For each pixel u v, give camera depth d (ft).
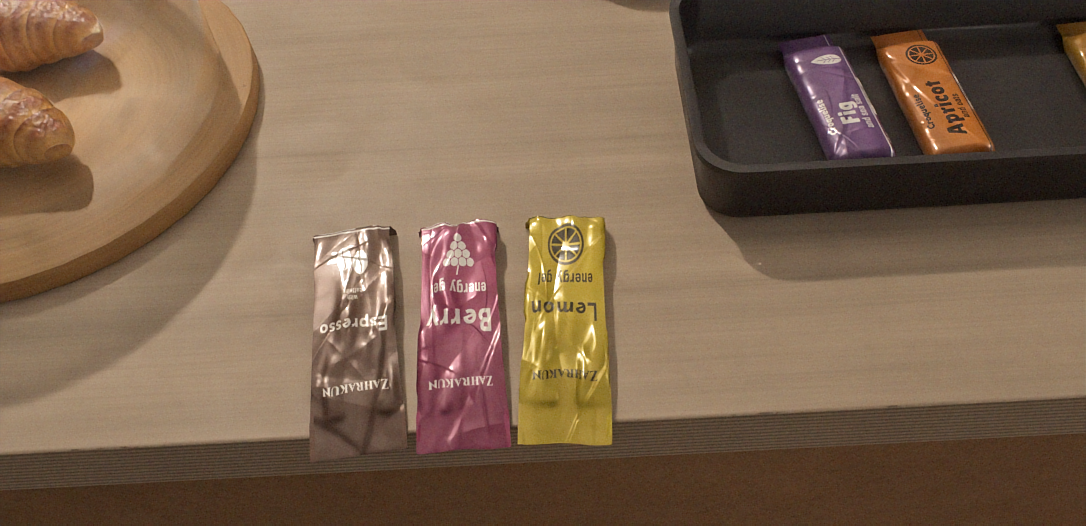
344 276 1.546
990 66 1.821
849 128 1.658
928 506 2.231
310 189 1.715
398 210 1.675
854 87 1.721
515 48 1.932
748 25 1.850
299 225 1.663
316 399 1.424
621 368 1.458
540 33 1.958
